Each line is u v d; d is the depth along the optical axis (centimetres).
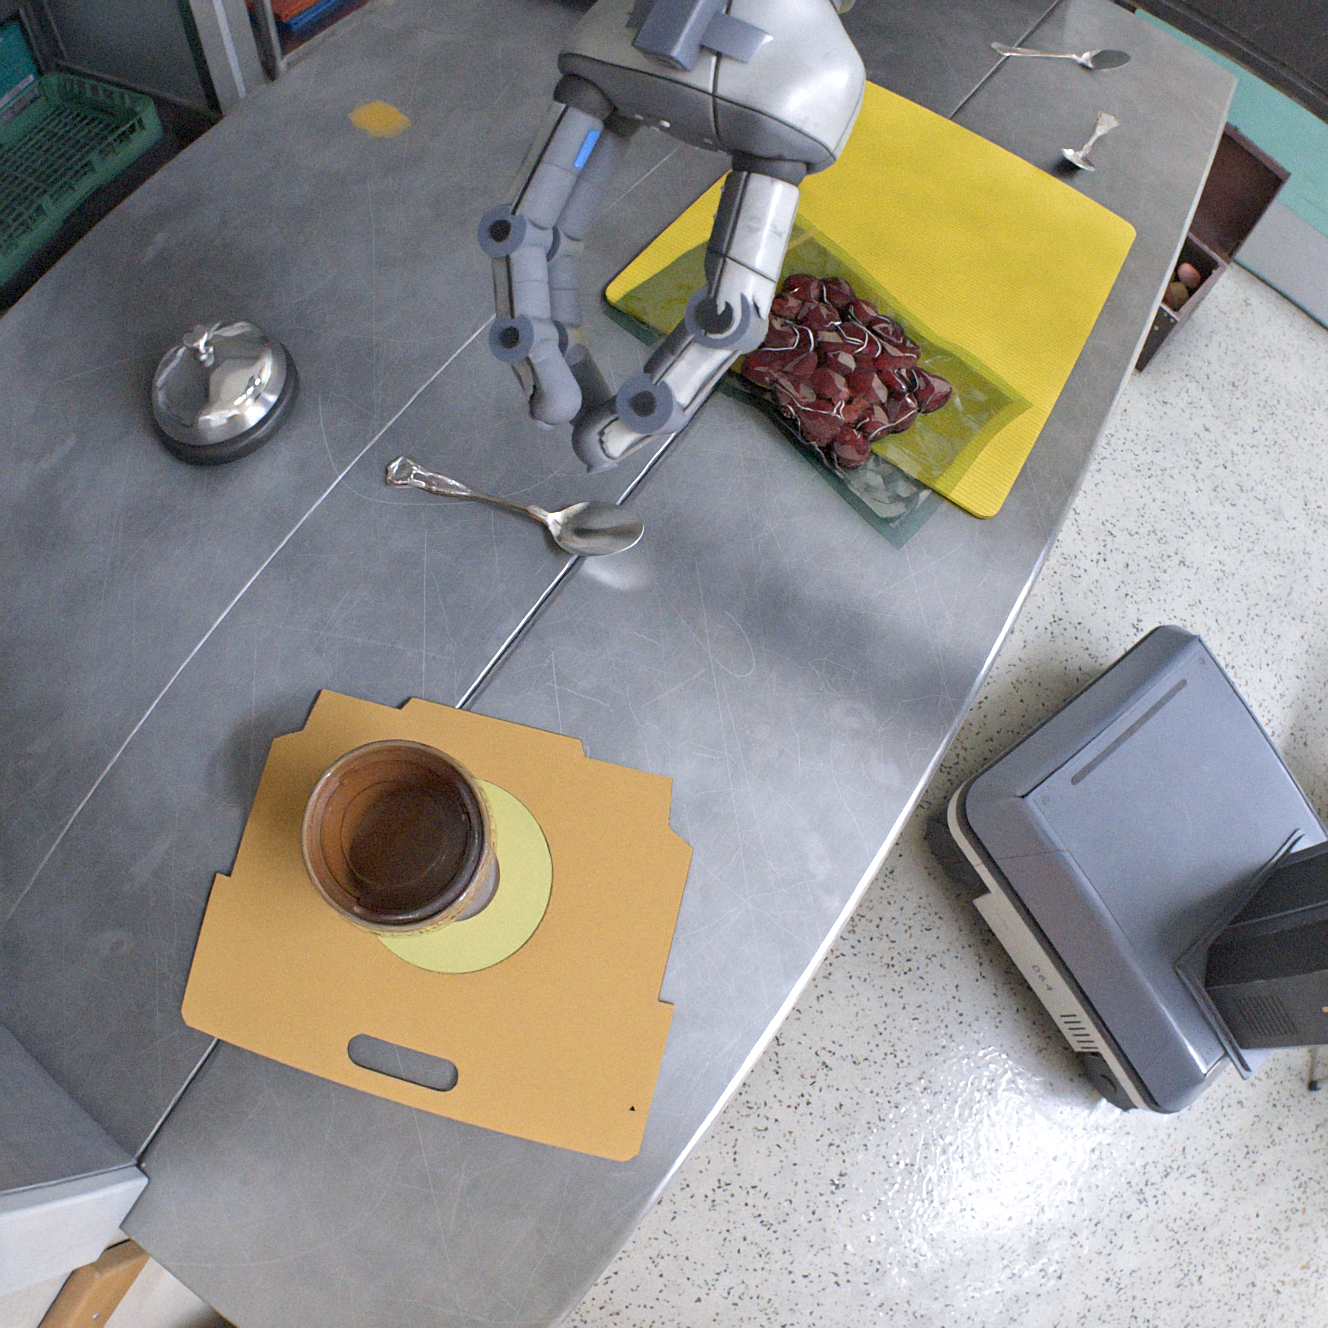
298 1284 33.9
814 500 48.9
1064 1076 124.1
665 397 27.9
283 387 47.9
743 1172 117.9
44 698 42.6
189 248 53.4
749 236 25.8
